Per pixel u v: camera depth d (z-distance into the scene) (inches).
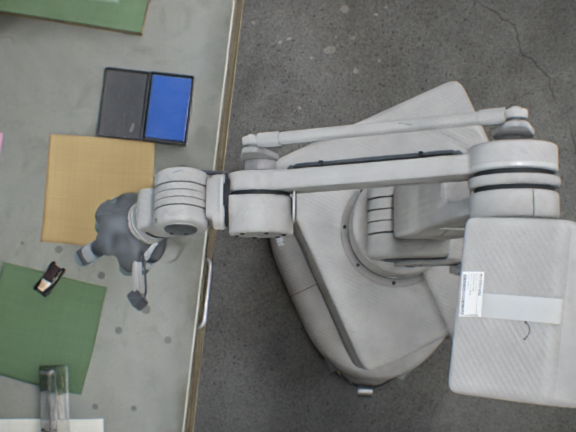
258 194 57.98
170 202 58.20
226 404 107.34
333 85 110.77
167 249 73.48
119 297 73.13
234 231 58.41
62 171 73.96
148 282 73.24
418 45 111.24
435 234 61.45
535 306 45.62
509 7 111.71
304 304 98.20
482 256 47.59
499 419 107.28
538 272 45.80
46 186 73.85
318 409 107.32
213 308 108.34
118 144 74.16
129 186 73.88
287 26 111.41
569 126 110.41
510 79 110.91
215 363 107.76
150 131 73.78
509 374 45.87
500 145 51.47
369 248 66.08
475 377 46.85
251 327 108.15
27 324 72.88
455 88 74.93
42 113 74.44
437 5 111.70
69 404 72.36
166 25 75.13
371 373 97.62
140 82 74.57
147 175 73.95
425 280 73.39
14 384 72.49
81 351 72.68
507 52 111.20
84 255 63.74
